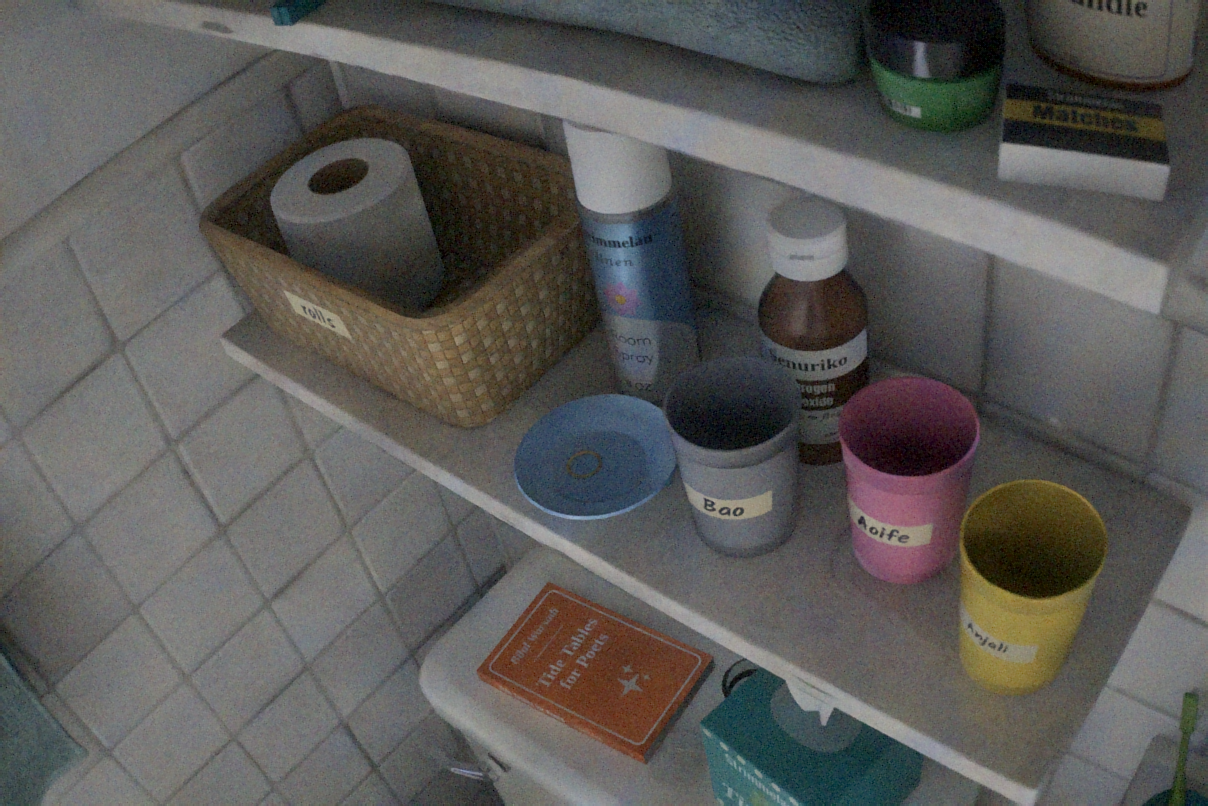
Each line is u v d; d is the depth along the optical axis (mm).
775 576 596
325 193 776
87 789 937
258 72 821
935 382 553
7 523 791
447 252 840
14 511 794
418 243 769
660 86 374
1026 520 514
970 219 312
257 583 1029
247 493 982
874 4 324
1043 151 295
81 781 928
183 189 819
